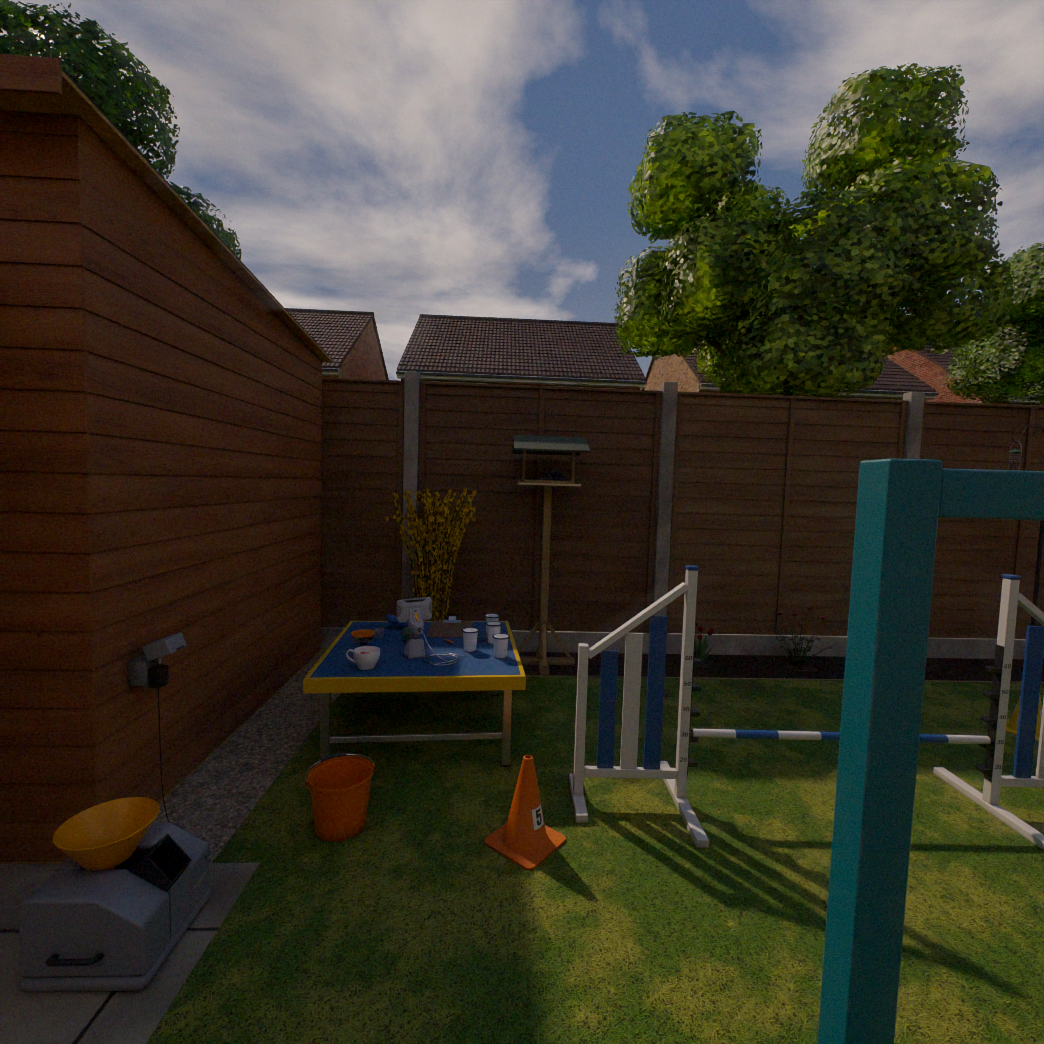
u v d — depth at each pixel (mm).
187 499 2089
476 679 2203
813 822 1975
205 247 2166
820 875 1703
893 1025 344
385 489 3758
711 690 3239
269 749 2382
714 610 3929
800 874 1705
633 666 2029
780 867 1734
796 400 3850
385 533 3775
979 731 2785
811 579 3949
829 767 2374
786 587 3941
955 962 1400
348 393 3700
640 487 3840
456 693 3075
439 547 3801
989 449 3943
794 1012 1252
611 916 1515
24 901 1221
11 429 1557
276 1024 1189
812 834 1906
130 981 1241
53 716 1621
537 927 1470
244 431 2537
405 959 1360
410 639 2424
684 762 2045
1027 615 4047
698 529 3883
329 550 3770
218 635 2350
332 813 1769
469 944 1410
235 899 1535
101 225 1608
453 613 3838
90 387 1582
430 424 3737
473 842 1809
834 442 3885
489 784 2159
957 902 1607
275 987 1275
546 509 3532
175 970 1311
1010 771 2387
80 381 1557
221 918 1468
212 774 2170
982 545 3990
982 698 3244
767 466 3870
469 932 1447
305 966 1332
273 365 2849
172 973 1302
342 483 3737
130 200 1728
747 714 2908
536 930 1460
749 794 2144
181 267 2010
